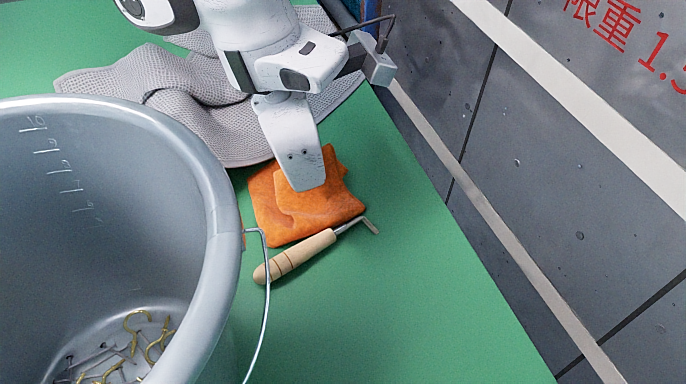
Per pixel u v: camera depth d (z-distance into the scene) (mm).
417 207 611
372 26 1412
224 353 340
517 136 952
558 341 1023
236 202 278
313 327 503
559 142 843
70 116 329
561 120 823
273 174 605
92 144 348
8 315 410
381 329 503
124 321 487
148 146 329
